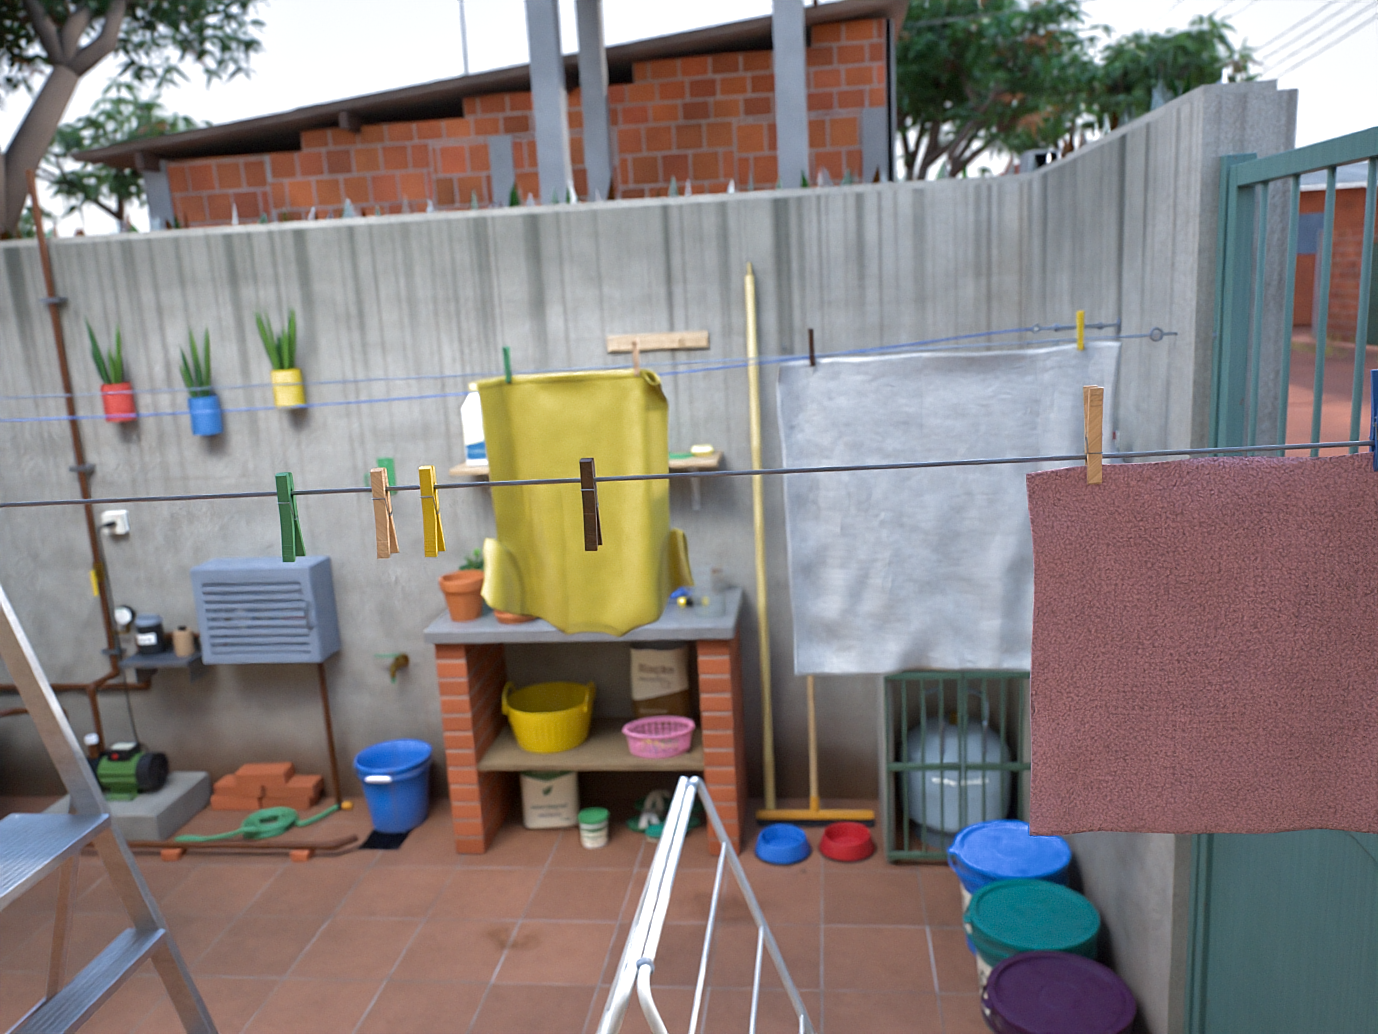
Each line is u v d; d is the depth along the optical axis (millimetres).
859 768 3914
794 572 2185
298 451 3900
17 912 3486
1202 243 1884
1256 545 807
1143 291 2214
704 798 1993
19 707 4018
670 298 3639
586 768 3585
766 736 3769
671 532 2227
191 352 3815
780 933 3146
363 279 3742
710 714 3488
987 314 3535
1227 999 1985
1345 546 800
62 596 4129
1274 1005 1769
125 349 3893
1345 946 1513
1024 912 2684
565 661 3954
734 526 3778
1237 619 821
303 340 3812
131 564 4068
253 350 3840
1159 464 803
